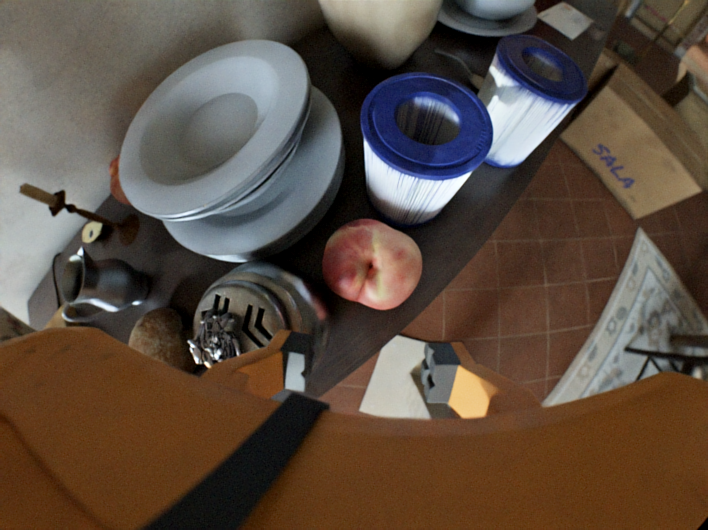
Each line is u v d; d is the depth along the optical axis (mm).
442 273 250
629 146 816
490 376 56
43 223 316
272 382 71
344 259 199
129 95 323
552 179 1167
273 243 243
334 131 274
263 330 225
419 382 833
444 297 1066
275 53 231
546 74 200
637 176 832
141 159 211
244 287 170
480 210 268
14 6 120
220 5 323
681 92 760
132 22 251
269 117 196
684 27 1025
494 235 1128
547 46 185
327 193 255
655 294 736
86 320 221
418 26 270
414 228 275
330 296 262
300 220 238
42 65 192
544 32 376
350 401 945
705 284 594
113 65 273
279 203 259
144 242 331
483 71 351
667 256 784
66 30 191
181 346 229
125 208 366
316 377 229
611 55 905
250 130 232
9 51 145
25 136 222
